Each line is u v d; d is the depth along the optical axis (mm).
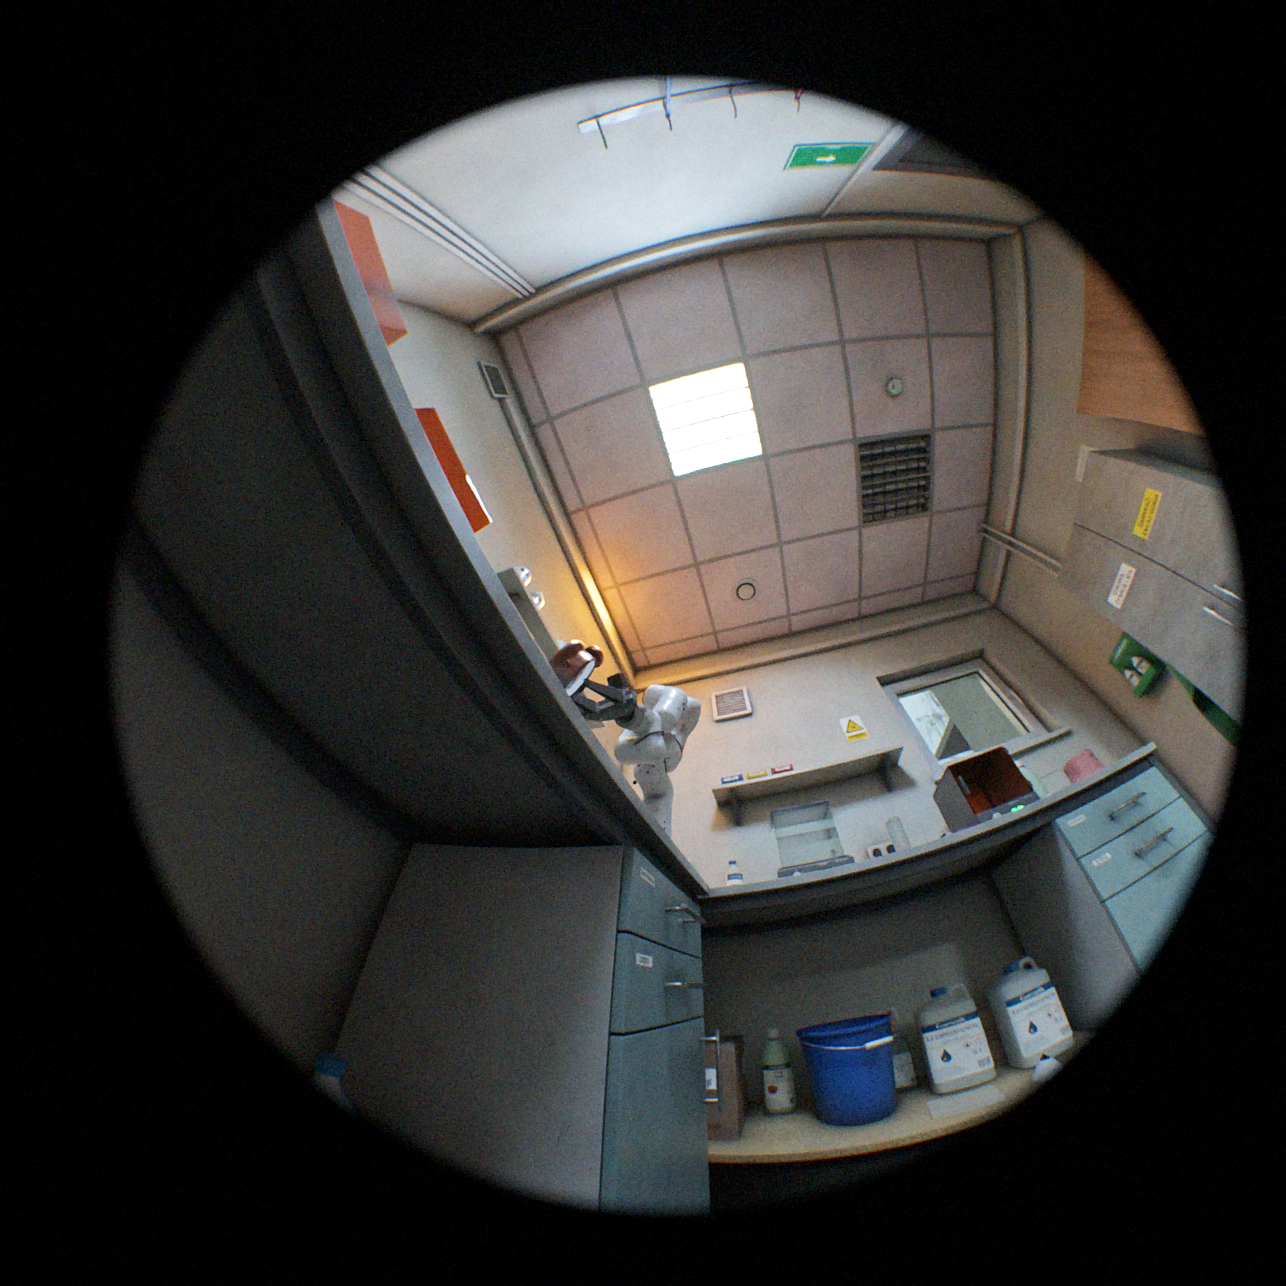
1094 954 417
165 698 240
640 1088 259
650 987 389
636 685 2668
